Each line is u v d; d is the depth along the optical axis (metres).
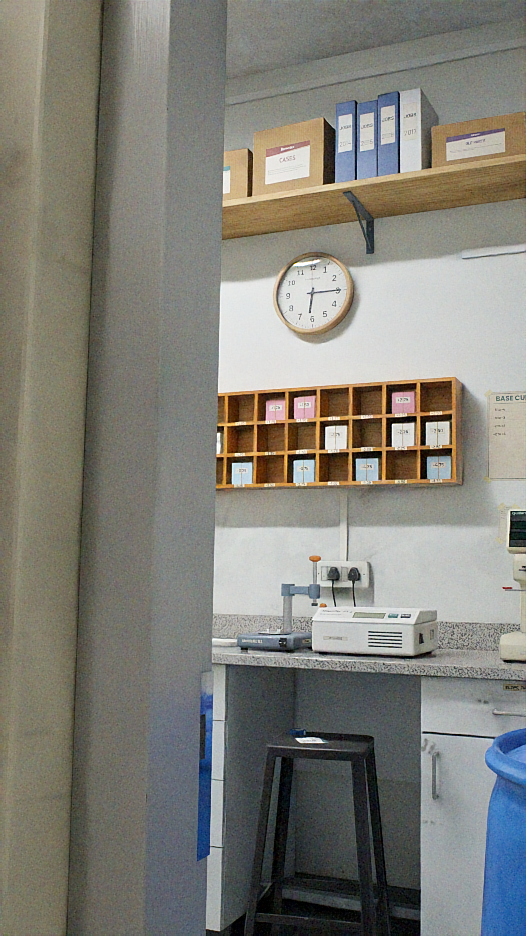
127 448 0.539
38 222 0.520
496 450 3.130
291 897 2.889
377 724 3.137
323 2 3.208
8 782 0.485
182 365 0.562
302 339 3.462
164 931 0.521
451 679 2.516
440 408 3.216
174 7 0.566
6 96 0.537
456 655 2.843
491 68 3.287
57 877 0.516
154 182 0.553
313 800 3.246
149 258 0.548
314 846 3.226
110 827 0.516
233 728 2.817
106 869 0.514
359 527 3.292
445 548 3.163
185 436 0.563
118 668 0.525
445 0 3.181
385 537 3.251
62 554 0.531
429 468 3.139
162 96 0.558
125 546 0.532
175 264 0.558
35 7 0.536
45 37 0.532
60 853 0.519
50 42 0.534
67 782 0.528
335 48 3.489
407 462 3.241
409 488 3.236
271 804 3.057
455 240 3.270
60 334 0.535
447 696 2.516
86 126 0.565
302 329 3.417
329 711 3.208
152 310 0.543
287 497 3.415
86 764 0.527
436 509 3.190
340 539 3.301
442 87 3.353
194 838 0.557
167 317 0.547
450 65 3.350
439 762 2.504
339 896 2.840
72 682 0.535
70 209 0.548
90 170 0.568
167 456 0.542
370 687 3.161
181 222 0.566
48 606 0.517
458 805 2.471
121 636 0.527
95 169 0.573
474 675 2.472
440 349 3.248
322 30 3.375
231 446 3.454
